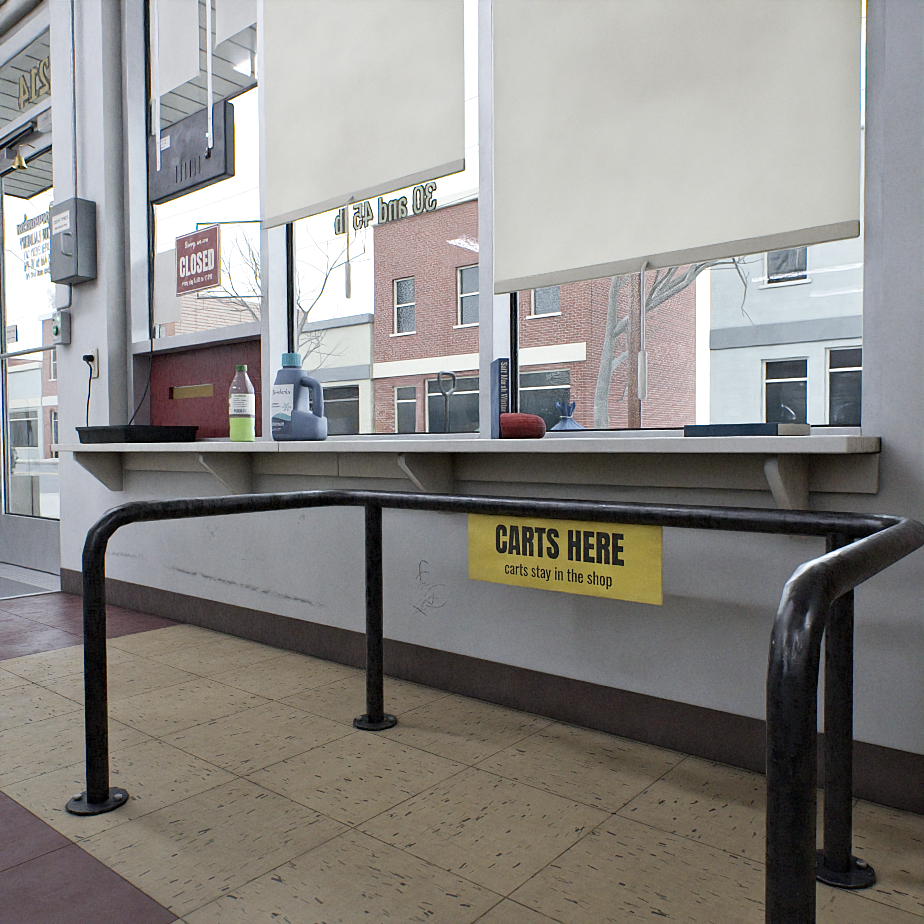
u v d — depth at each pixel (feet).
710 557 4.916
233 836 4.003
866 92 4.504
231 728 5.533
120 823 4.148
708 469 4.849
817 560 2.124
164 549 9.108
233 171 8.614
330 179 7.353
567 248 5.721
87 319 10.186
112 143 9.874
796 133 4.683
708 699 4.948
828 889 3.499
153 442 8.581
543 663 5.746
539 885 3.543
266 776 4.727
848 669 3.572
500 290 6.095
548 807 4.303
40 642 7.998
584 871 3.657
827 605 1.996
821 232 4.590
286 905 3.400
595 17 5.525
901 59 4.173
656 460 5.069
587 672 5.509
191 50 9.380
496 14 6.075
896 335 4.222
